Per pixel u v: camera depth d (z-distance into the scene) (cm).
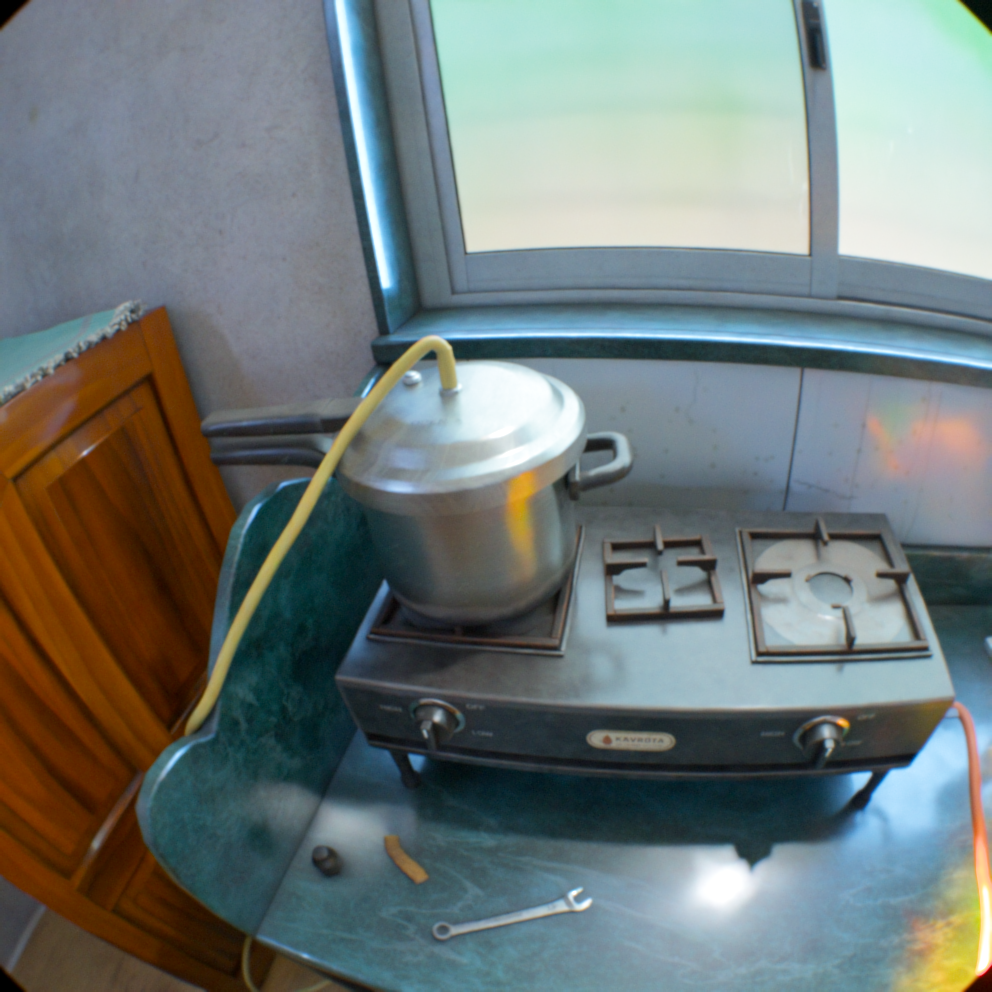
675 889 53.2
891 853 48.7
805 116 59.0
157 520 86.9
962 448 65.3
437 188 79.0
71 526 69.5
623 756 55.3
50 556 65.7
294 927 52.8
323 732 69.4
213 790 49.0
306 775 65.3
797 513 69.6
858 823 53.6
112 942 63.3
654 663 54.4
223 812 50.0
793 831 55.6
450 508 47.5
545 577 57.0
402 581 57.1
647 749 53.7
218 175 72.8
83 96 67.1
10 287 96.1
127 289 88.6
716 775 54.7
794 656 51.4
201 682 97.4
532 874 57.7
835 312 72.2
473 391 54.2
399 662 58.6
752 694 49.2
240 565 54.7
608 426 80.8
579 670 55.1
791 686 48.9
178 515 91.7
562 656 56.6
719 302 77.1
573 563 61.9
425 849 61.7
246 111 66.1
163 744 85.5
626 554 68.0
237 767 53.0
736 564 63.9
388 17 63.5
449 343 77.0
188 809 45.2
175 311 88.8
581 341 72.1
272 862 56.9
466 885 57.3
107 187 77.3
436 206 79.9
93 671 72.3
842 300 75.0
